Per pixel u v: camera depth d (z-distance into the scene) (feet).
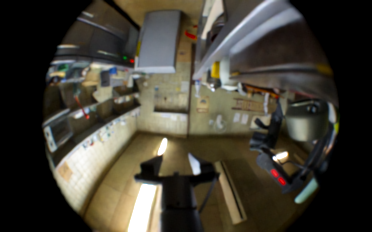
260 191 2.832
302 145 4.737
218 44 0.511
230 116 7.747
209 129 8.050
